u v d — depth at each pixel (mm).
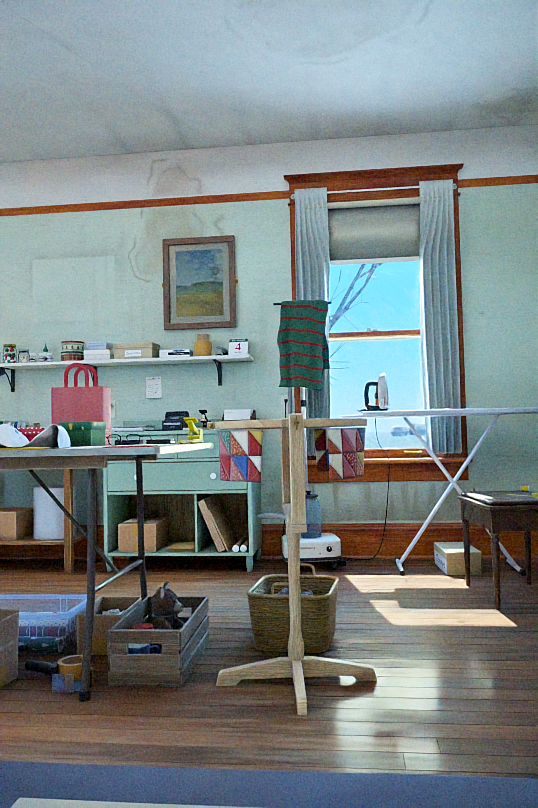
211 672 2156
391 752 1593
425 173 4088
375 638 2470
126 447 1963
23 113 3772
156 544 3813
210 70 3371
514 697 1902
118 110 3763
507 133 4067
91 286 4325
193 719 1803
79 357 4176
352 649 2352
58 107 3713
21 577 3700
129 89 3538
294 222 4172
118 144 4201
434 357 3984
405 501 4040
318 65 3347
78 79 3427
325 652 2324
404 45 3190
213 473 3710
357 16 2959
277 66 3348
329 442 1875
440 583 3327
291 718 1796
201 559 4112
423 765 1528
